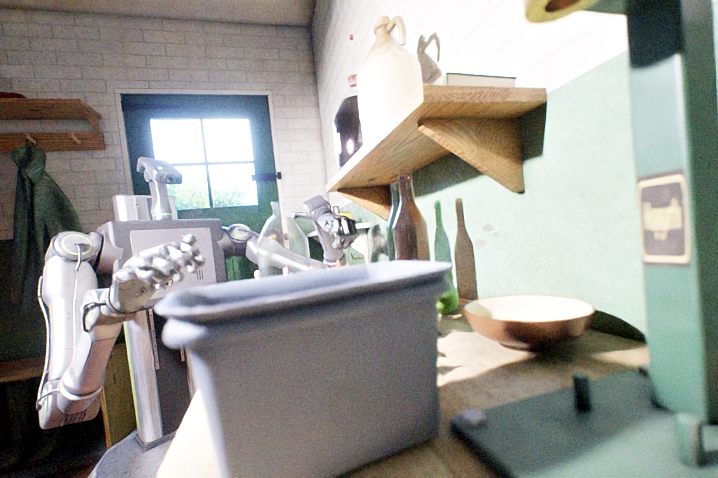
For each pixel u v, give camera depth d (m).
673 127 0.228
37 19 1.806
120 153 1.912
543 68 0.519
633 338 0.434
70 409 0.722
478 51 0.658
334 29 1.640
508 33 0.579
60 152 1.838
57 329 0.827
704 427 0.229
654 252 0.247
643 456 0.208
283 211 2.151
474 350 0.450
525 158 0.574
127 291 0.550
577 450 0.219
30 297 1.659
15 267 1.680
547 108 0.520
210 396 0.192
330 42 1.741
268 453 0.207
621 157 0.424
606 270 0.458
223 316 0.183
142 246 1.052
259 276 0.929
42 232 1.689
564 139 0.498
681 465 0.198
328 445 0.223
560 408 0.270
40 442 1.633
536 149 0.549
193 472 0.256
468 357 0.428
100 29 1.881
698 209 0.224
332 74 1.774
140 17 1.931
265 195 2.133
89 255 0.953
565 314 0.473
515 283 0.630
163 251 0.524
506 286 0.655
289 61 2.151
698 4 0.222
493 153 0.565
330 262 1.244
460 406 0.311
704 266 0.226
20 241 1.631
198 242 1.182
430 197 0.906
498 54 0.607
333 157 1.965
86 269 0.932
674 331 0.241
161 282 0.504
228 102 2.071
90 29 1.869
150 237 1.070
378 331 0.235
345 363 0.226
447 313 0.667
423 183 0.936
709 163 0.226
